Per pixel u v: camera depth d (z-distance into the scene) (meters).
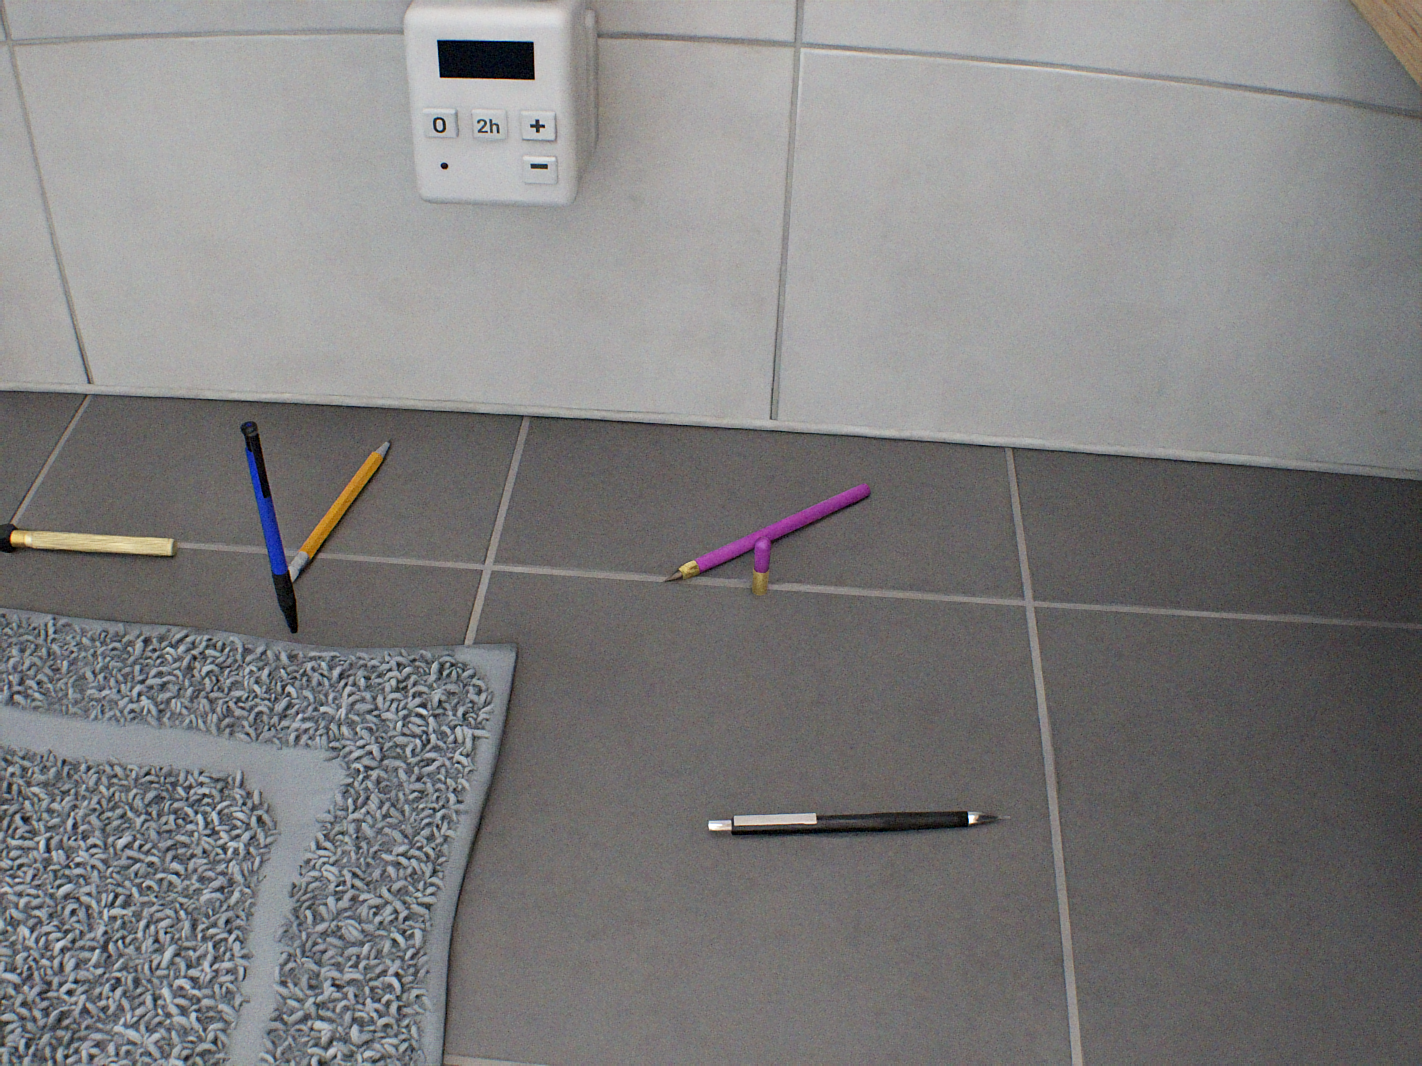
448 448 0.884
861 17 0.722
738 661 0.758
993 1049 0.589
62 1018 0.579
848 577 0.806
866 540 0.829
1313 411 0.860
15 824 0.652
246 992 0.595
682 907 0.644
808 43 0.736
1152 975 0.615
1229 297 0.813
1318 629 0.779
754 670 0.753
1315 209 0.768
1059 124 0.752
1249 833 0.674
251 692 0.719
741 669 0.753
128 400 0.919
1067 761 0.709
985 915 0.641
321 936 0.616
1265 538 0.836
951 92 0.746
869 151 0.774
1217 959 0.620
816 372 0.876
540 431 0.898
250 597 0.785
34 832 0.653
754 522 0.839
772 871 0.659
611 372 0.888
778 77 0.750
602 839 0.671
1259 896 0.646
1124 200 0.779
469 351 0.886
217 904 0.626
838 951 0.627
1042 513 0.849
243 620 0.772
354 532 0.826
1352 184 0.754
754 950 0.627
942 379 0.871
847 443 0.894
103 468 0.866
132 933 0.614
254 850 0.647
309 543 0.807
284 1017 0.582
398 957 0.608
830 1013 0.604
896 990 0.612
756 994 0.611
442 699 0.713
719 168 0.790
